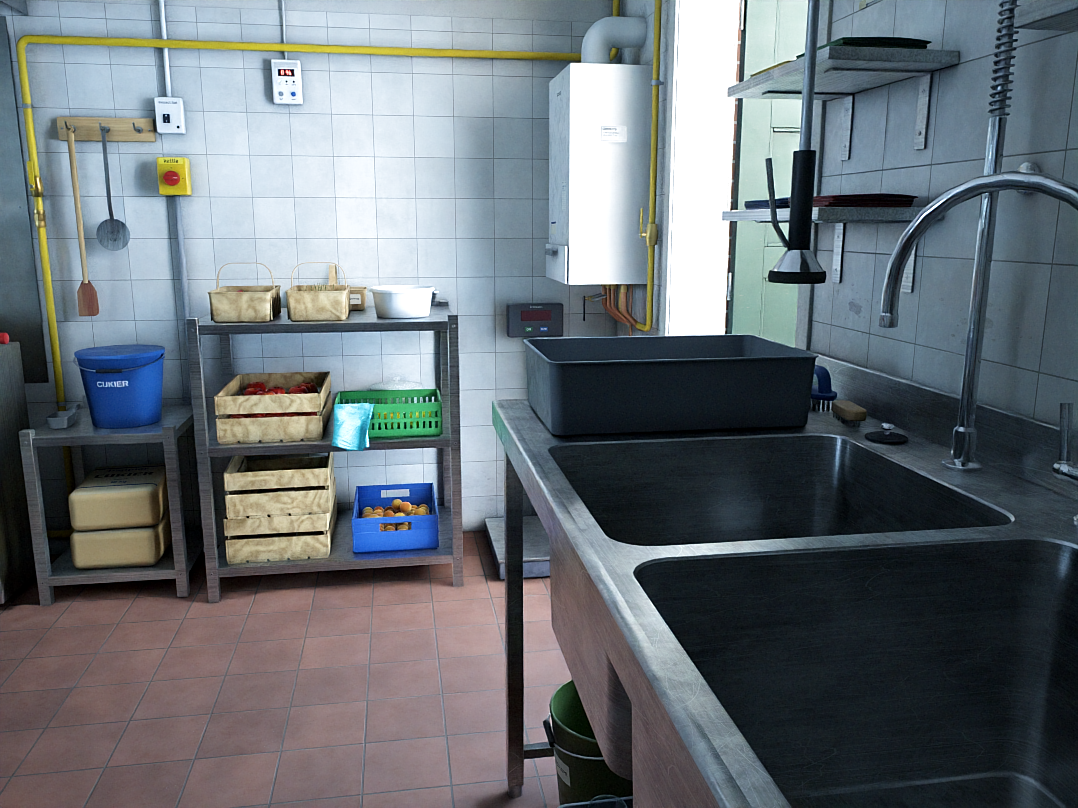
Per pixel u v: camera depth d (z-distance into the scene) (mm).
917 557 997
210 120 3157
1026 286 1243
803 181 1160
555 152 3159
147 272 3227
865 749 1032
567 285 3493
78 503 2896
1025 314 1246
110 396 2888
